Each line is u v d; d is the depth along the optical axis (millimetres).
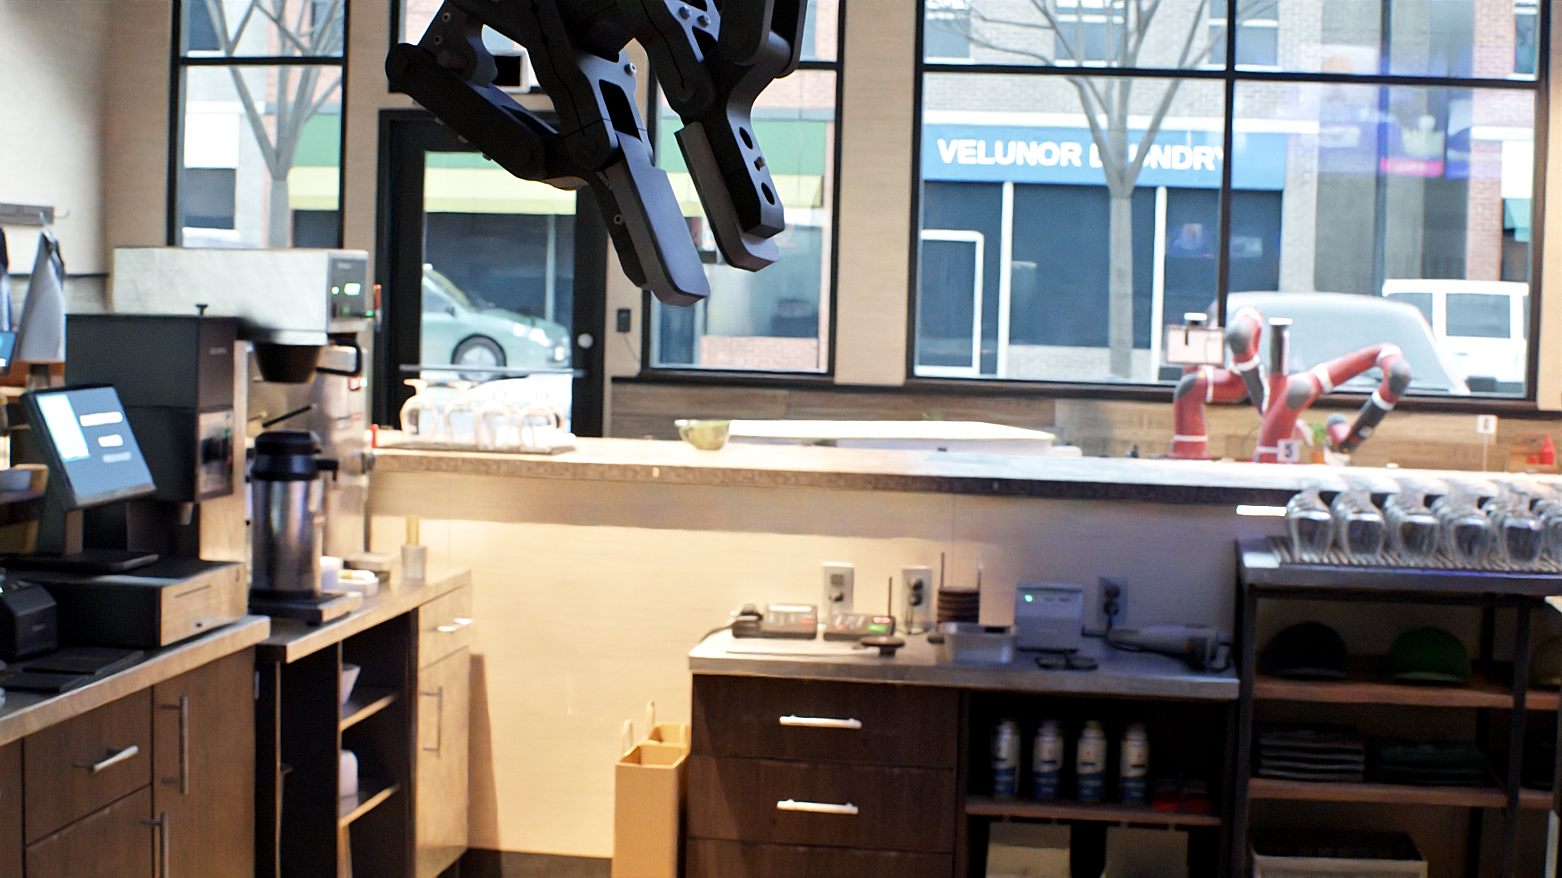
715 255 11086
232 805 4464
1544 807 5080
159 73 11393
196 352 4602
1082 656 5330
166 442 4622
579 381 11311
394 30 11244
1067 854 5444
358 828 5516
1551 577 5009
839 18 10944
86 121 11210
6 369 9382
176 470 4623
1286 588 5663
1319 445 10720
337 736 4995
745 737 5326
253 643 4551
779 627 5561
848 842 5308
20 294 10586
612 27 639
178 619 4171
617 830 5344
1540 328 10583
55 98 10863
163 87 11395
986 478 5717
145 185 11439
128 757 3977
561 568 5910
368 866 5519
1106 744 5330
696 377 11079
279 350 4865
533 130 659
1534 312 10584
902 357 10974
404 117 11221
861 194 10952
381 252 11279
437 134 11333
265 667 4618
